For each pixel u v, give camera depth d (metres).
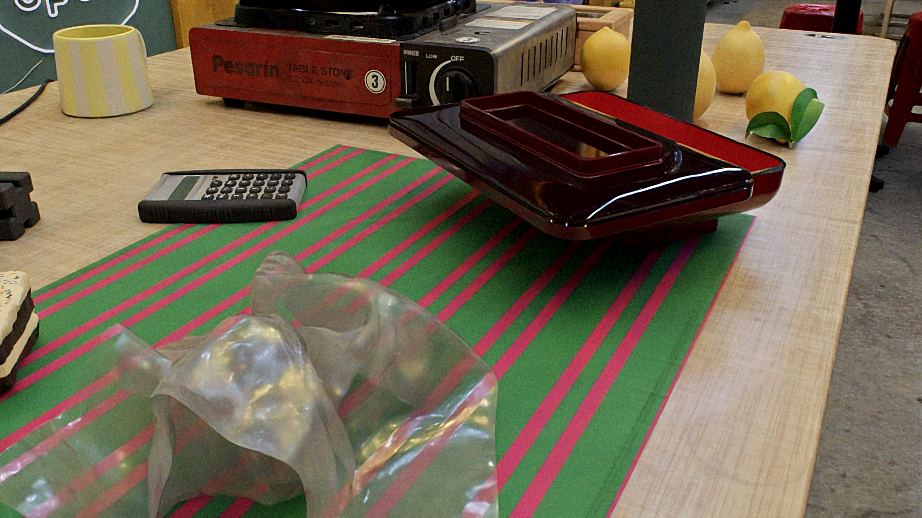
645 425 0.410
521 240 0.608
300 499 0.363
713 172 0.520
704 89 0.840
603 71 0.963
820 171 0.741
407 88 0.824
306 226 0.632
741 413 0.420
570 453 0.391
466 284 0.545
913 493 1.446
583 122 0.599
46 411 0.421
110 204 0.675
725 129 0.856
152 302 0.524
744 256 0.584
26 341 0.453
